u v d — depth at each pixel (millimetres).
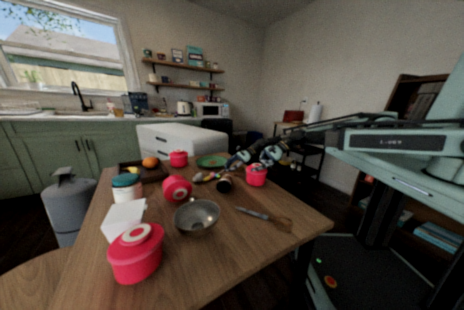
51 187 984
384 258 1013
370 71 1742
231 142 2643
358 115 806
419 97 812
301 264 678
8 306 605
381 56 1668
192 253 462
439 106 640
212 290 386
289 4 2207
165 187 630
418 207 1591
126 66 2223
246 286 1042
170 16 2224
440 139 502
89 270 425
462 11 1312
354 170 1971
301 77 2381
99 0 1919
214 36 2532
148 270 399
